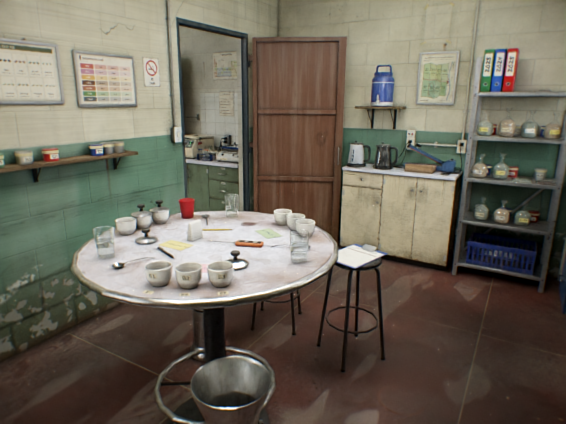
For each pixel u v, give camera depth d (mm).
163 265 1357
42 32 2351
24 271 2442
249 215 2122
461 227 3518
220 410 1075
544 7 3224
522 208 3590
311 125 4097
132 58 2871
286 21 4342
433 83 3733
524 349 2552
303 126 4108
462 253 3815
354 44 4031
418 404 2084
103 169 2809
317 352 2507
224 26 3671
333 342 2612
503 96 3488
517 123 3477
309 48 3924
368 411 2035
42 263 2530
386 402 2096
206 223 1959
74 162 2482
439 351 2526
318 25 4175
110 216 2907
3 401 2085
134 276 1384
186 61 5134
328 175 4202
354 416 2002
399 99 3924
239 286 1315
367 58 3996
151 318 2883
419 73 3771
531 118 3420
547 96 3333
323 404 2079
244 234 1822
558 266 3543
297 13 4262
